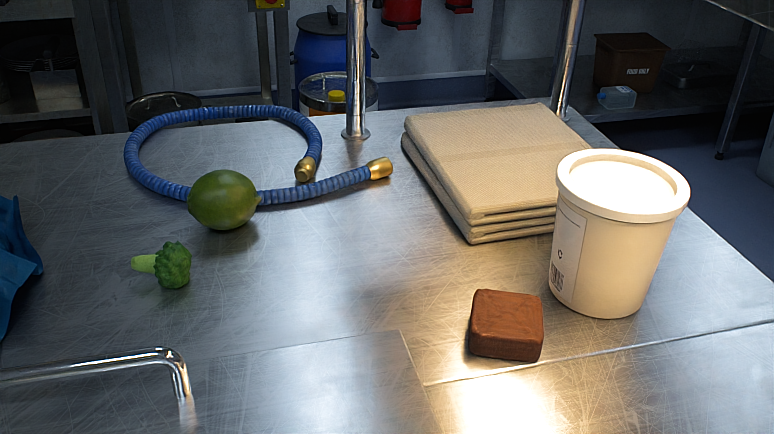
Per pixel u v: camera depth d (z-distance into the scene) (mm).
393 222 733
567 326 601
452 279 653
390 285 643
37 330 578
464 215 699
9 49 2266
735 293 646
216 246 687
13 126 2474
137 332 580
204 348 567
